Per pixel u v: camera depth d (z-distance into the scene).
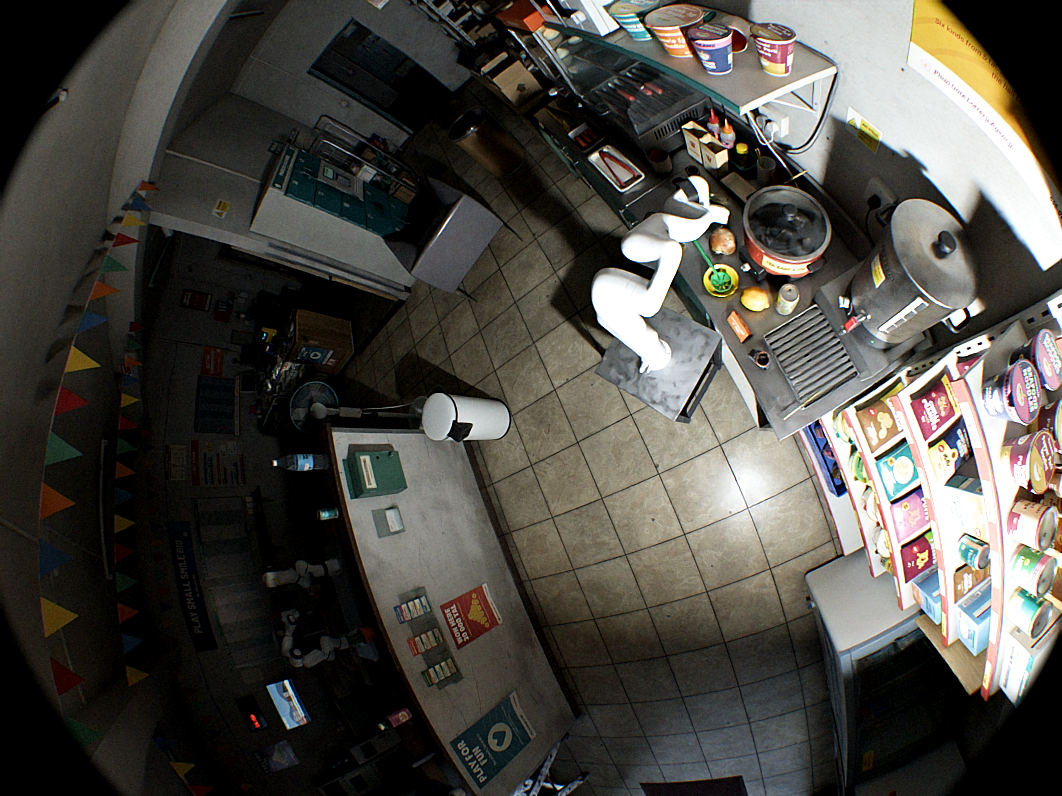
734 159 0.881
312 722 2.467
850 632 0.638
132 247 0.943
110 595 0.792
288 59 1.838
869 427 0.661
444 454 2.321
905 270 0.305
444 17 1.503
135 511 2.027
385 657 1.225
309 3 1.243
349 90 2.796
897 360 0.593
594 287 0.745
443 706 1.246
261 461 4.076
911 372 0.582
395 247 2.276
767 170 0.742
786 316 0.810
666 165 0.984
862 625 0.620
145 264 1.791
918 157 0.224
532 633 2.035
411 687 1.189
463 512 2.183
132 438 2.248
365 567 1.426
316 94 2.538
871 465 0.666
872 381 0.646
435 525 1.937
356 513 1.549
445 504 2.092
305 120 2.807
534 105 1.530
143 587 1.694
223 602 2.574
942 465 0.358
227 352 4.171
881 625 0.542
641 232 0.657
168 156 1.077
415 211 3.269
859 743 0.363
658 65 0.487
